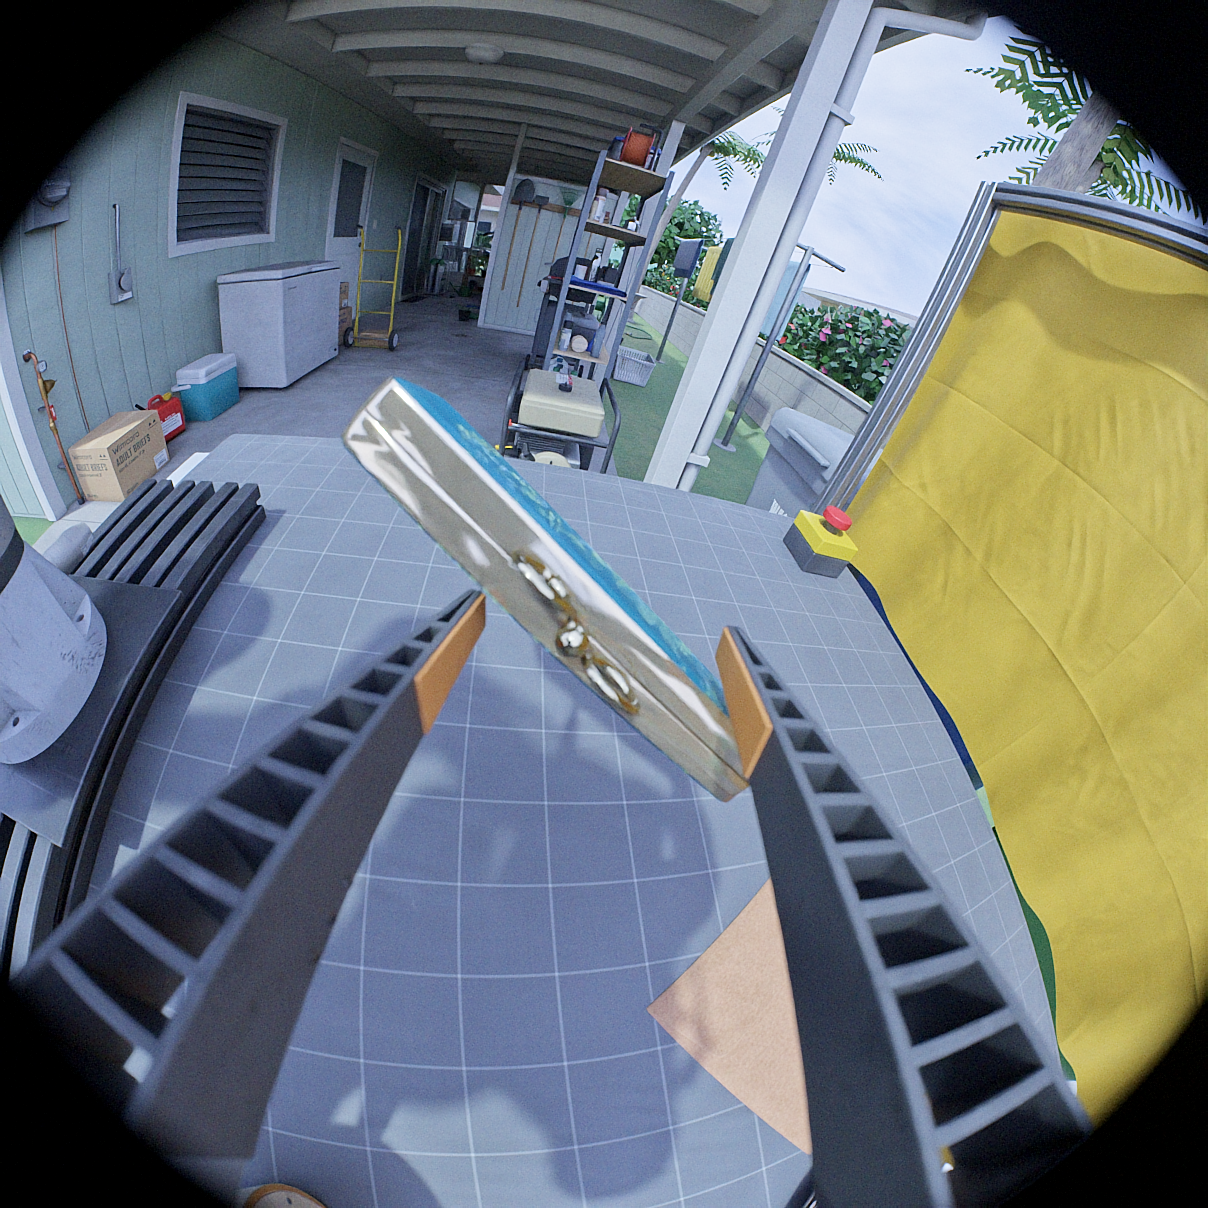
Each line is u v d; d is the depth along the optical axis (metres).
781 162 0.668
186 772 0.167
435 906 0.177
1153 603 0.183
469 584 0.343
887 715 0.373
